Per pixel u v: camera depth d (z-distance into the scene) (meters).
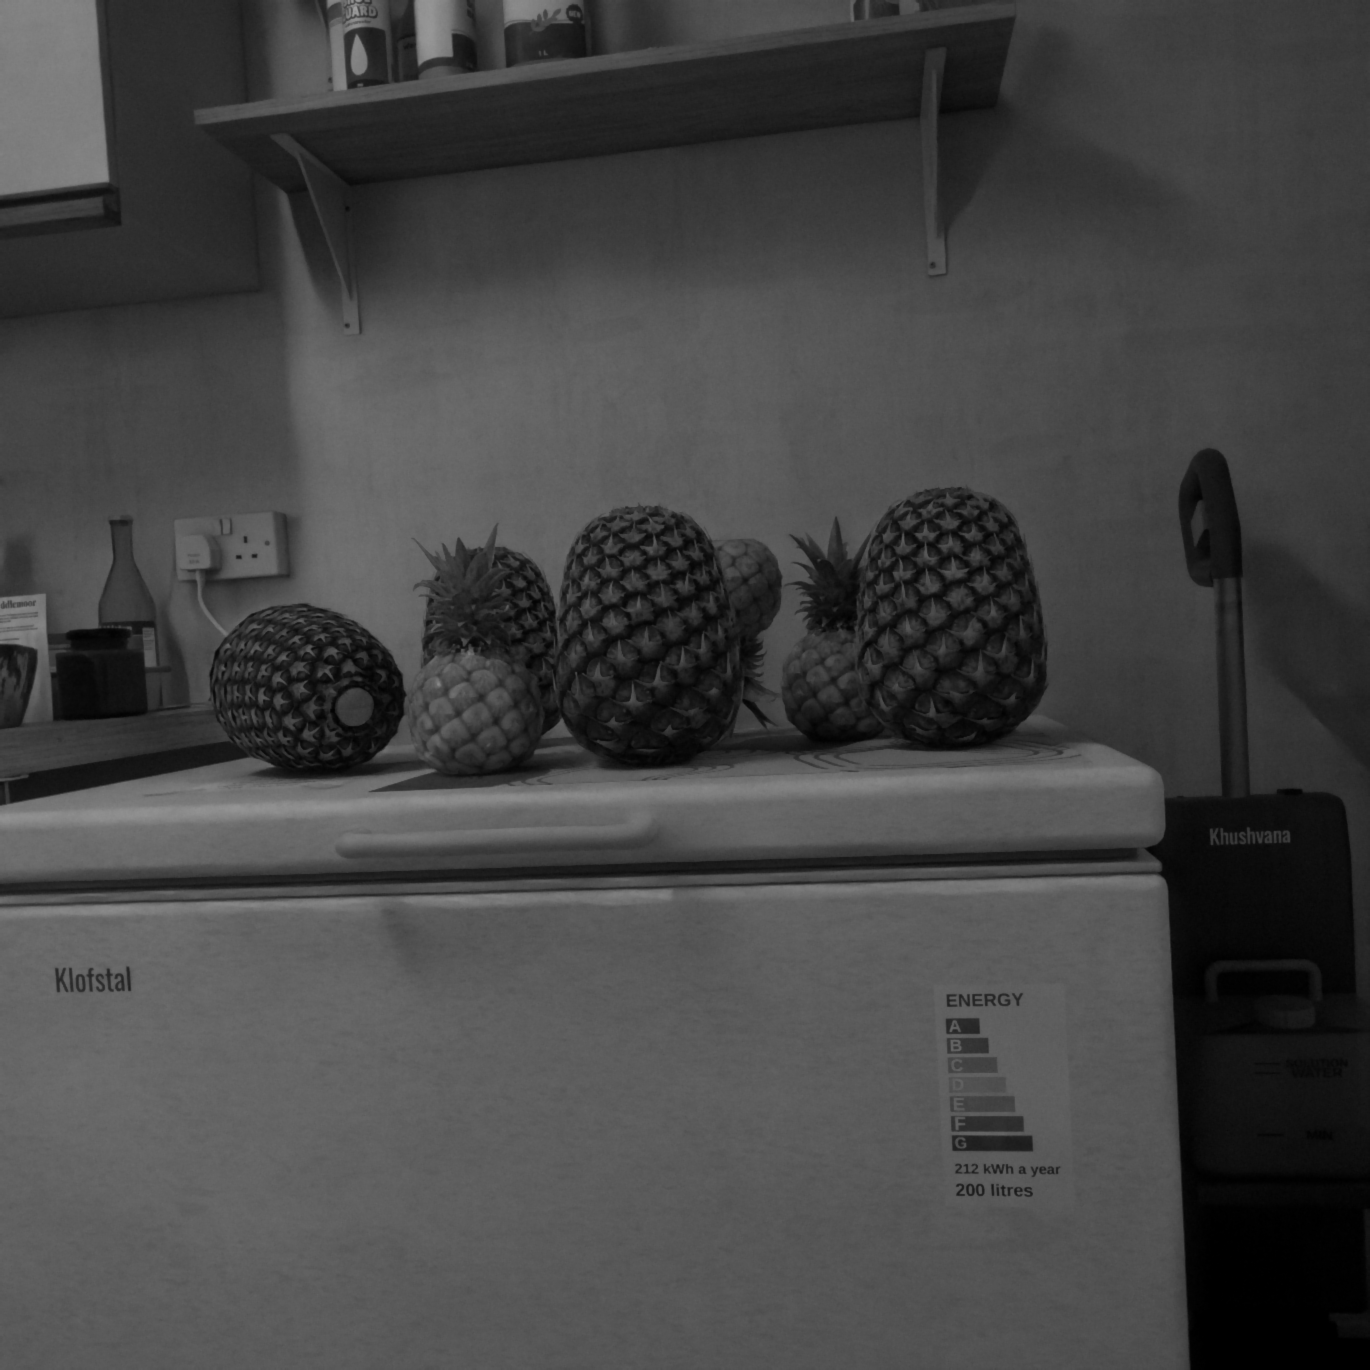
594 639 0.985
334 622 1.133
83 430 1.660
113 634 1.302
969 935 0.854
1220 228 1.433
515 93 1.353
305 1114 0.935
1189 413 1.447
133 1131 0.957
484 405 1.575
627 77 1.331
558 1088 0.903
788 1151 0.880
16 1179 0.974
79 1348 0.972
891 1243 0.871
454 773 1.044
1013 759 0.918
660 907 0.886
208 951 0.941
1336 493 1.426
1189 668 1.459
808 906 0.870
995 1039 0.854
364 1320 0.934
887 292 1.493
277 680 1.075
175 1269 0.956
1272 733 1.448
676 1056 0.889
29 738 1.114
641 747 0.999
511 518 1.576
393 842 0.864
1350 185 1.410
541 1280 0.912
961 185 1.475
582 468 1.559
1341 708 1.435
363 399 1.599
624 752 1.011
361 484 1.604
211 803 0.946
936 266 1.478
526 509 1.572
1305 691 1.440
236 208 1.558
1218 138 1.429
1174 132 1.436
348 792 0.969
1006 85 1.462
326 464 1.610
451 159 1.521
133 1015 0.953
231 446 1.629
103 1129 0.961
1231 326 1.436
